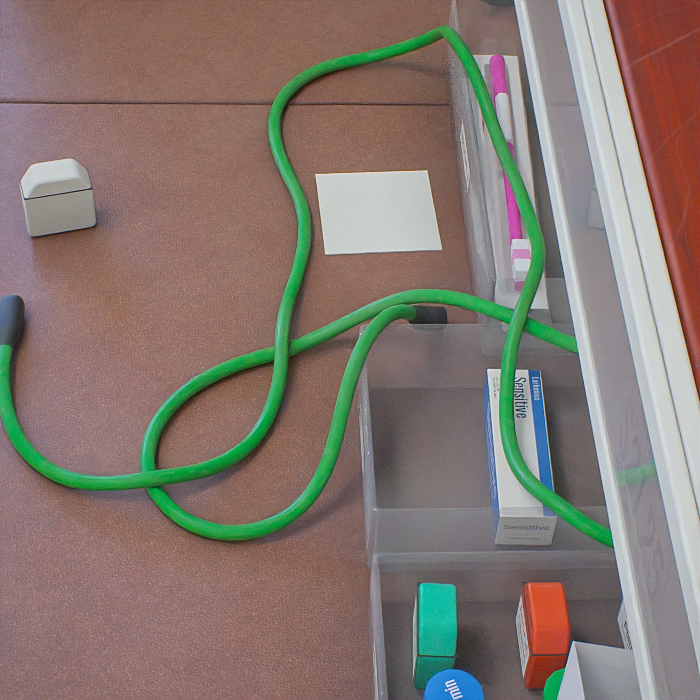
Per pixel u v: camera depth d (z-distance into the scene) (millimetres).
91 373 879
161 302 915
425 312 873
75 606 782
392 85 1050
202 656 767
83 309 909
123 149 998
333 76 1053
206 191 977
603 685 564
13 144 997
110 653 766
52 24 1076
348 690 758
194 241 948
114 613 780
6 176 978
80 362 883
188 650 769
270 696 754
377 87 1048
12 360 882
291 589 793
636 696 566
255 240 951
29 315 905
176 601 786
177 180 982
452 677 686
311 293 925
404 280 935
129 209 964
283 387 866
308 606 787
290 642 774
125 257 937
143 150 998
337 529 818
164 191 975
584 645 548
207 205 969
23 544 804
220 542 810
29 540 806
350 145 1010
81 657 764
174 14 1089
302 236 944
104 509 820
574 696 549
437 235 959
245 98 1035
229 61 1059
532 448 822
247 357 881
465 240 959
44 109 1020
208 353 892
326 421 864
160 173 985
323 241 953
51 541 806
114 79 1042
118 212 962
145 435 844
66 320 903
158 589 790
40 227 939
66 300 913
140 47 1064
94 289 920
